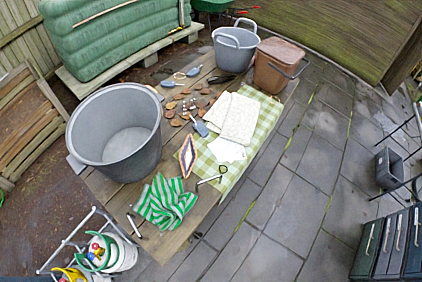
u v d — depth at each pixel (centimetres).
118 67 180.4
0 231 96.8
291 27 280.1
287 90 87.4
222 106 73.9
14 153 114.1
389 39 175.9
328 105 204.3
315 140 172.1
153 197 53.5
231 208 133.3
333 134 178.4
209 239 120.5
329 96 214.1
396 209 131.4
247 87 85.8
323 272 106.5
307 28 262.4
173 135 68.7
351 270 102.8
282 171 151.8
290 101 200.3
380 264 78.5
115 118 62.6
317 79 232.5
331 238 120.3
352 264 107.5
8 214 107.4
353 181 148.7
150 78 208.3
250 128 68.8
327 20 229.1
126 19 156.0
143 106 59.8
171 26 212.7
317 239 120.8
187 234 50.4
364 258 97.8
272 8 274.7
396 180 128.3
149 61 216.2
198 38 269.7
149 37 196.3
